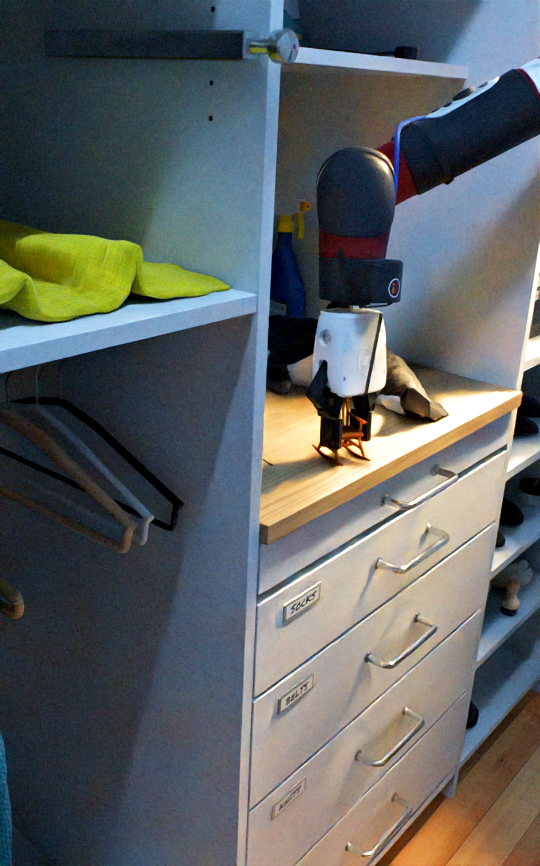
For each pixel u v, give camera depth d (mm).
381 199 1011
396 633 1323
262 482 1051
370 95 1471
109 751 1256
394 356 1330
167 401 973
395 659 1251
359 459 1132
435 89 1394
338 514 1083
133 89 882
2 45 997
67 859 1439
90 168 955
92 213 972
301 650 1103
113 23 876
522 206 1353
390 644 1316
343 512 1092
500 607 1836
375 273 1009
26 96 993
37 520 1217
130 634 1142
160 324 754
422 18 1377
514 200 1359
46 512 996
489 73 1332
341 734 1266
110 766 1266
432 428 1252
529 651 2093
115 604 1146
